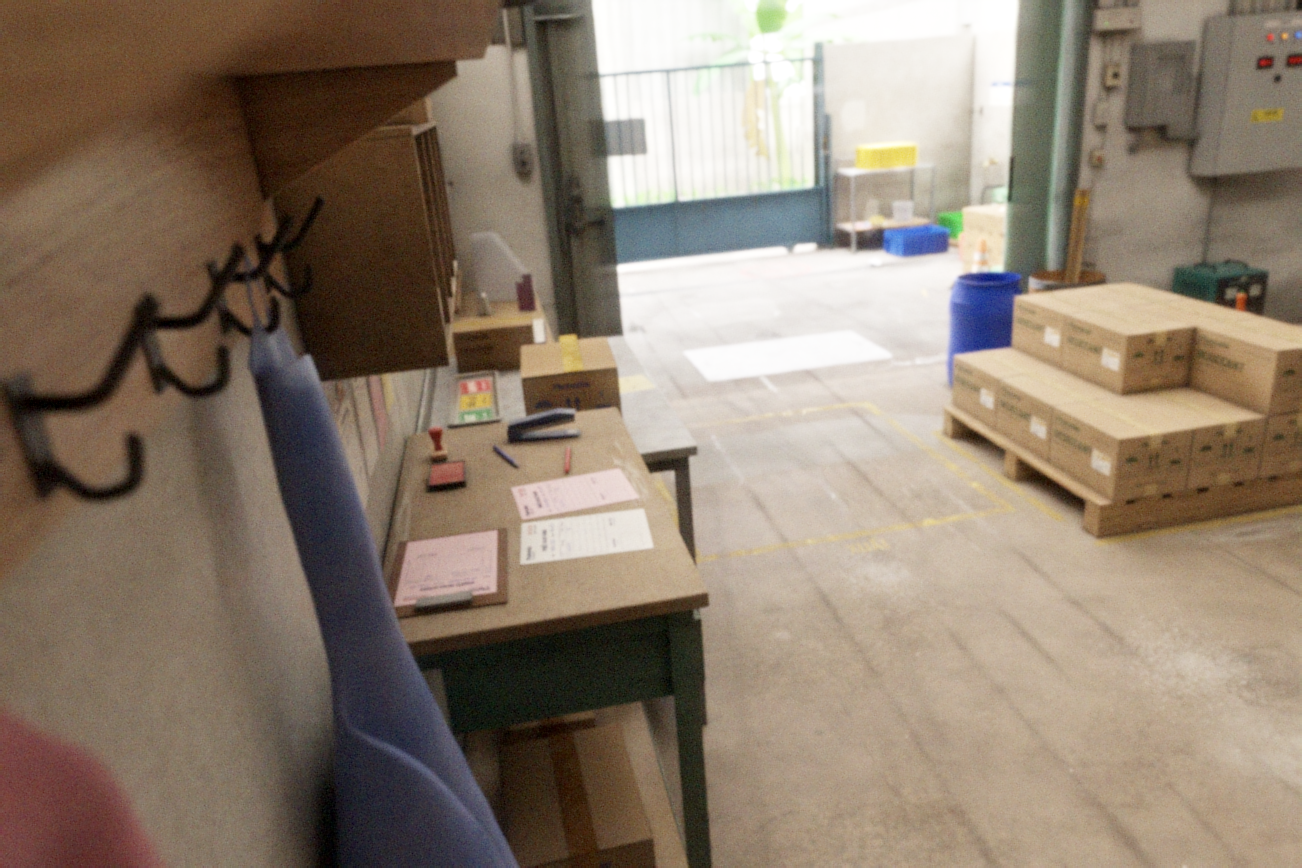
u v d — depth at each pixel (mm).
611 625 1324
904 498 3851
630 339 6731
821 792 2299
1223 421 3345
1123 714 2482
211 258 734
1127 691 2571
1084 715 2490
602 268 5151
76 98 166
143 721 543
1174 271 5430
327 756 963
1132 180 5246
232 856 655
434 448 1897
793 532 3638
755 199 9327
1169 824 2117
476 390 2841
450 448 1950
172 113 687
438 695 1992
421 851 820
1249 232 5498
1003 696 2592
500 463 1845
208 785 629
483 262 4352
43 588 453
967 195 9793
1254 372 3391
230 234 798
